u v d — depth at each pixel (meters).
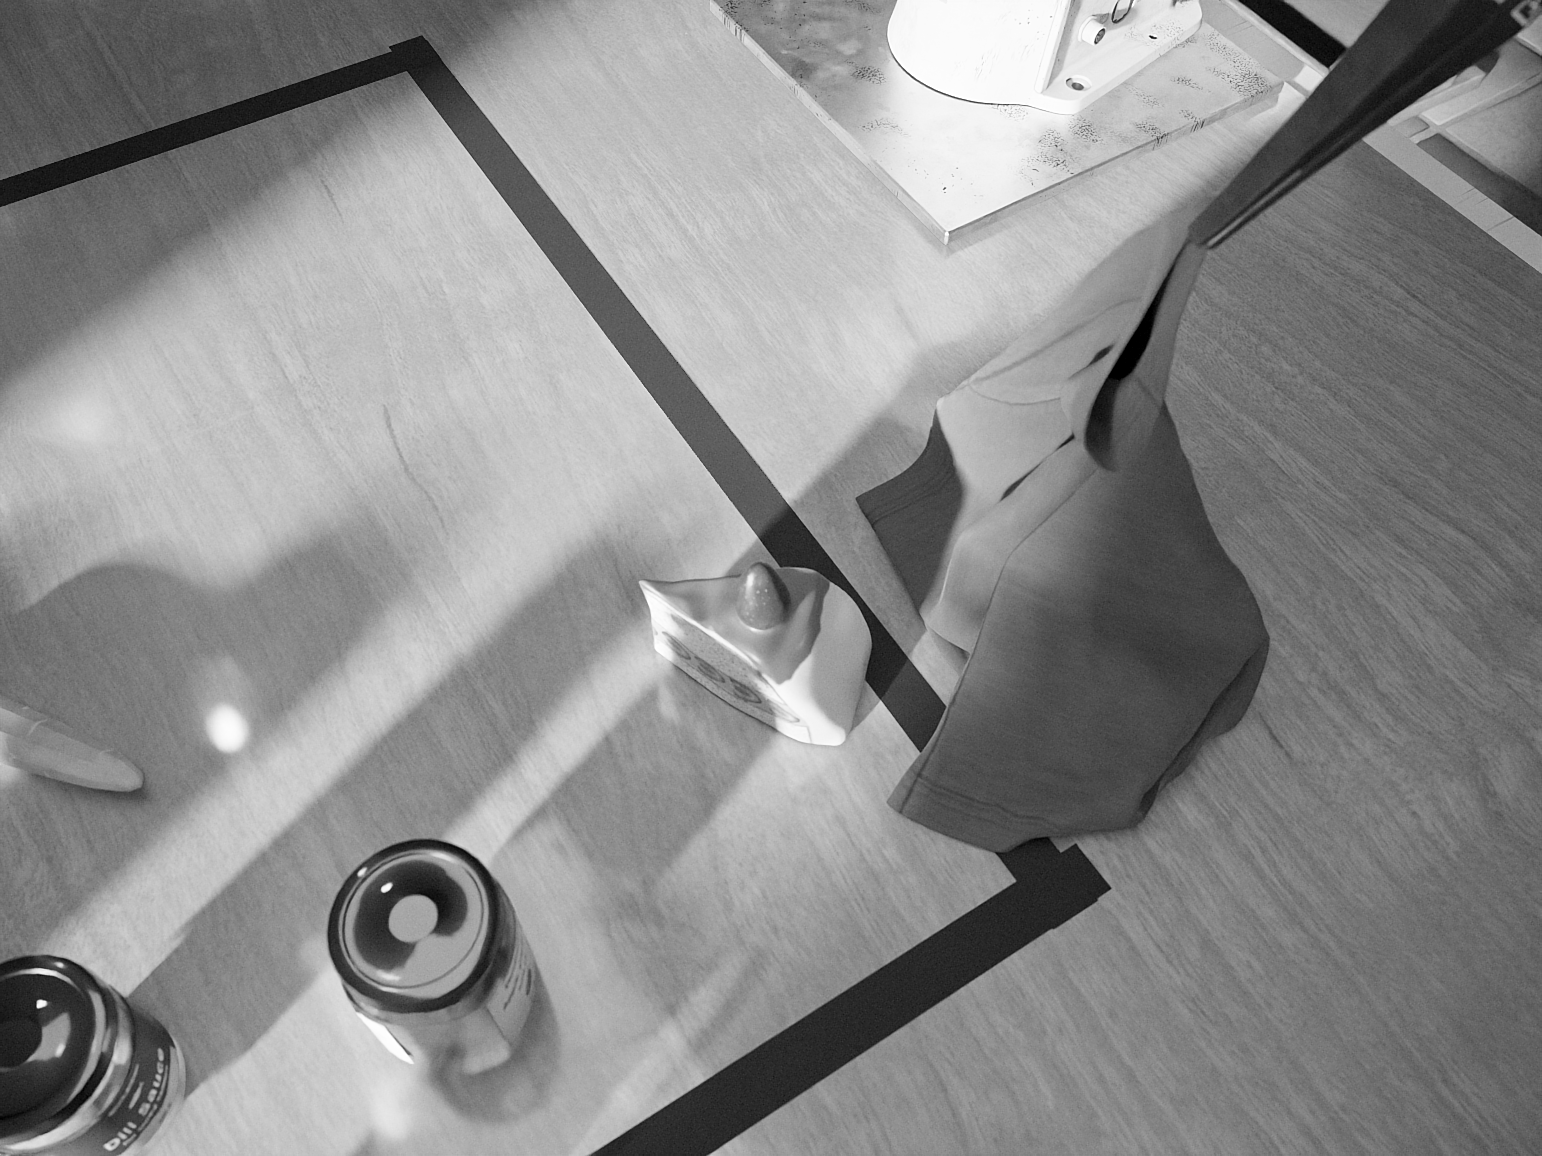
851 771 0.635
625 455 0.740
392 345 0.784
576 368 0.775
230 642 0.671
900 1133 0.545
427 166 0.872
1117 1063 0.562
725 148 0.885
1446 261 0.831
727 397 0.764
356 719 0.648
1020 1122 0.548
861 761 0.638
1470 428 0.756
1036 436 0.636
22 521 0.712
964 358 0.782
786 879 0.605
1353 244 0.838
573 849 0.612
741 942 0.589
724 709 0.653
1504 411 0.763
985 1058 0.562
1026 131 0.880
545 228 0.840
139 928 0.590
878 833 0.618
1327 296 0.813
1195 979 0.581
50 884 0.601
